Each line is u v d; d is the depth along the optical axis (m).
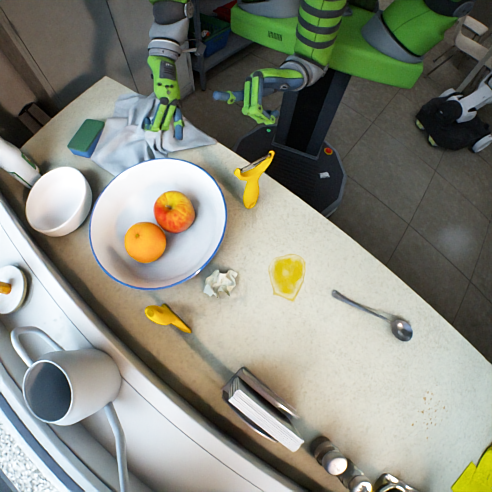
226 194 0.551
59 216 0.519
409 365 0.465
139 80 1.330
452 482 0.391
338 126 1.736
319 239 0.530
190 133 0.590
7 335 0.330
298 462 0.414
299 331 0.481
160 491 0.291
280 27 0.519
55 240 0.514
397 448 0.419
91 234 0.435
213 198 0.484
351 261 0.520
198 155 0.577
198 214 0.520
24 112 1.203
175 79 0.445
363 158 1.666
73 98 1.077
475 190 1.658
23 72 0.952
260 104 0.393
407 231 1.531
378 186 1.610
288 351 0.471
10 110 1.164
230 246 0.521
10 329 0.342
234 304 0.491
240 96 0.413
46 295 0.360
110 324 0.473
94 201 0.541
